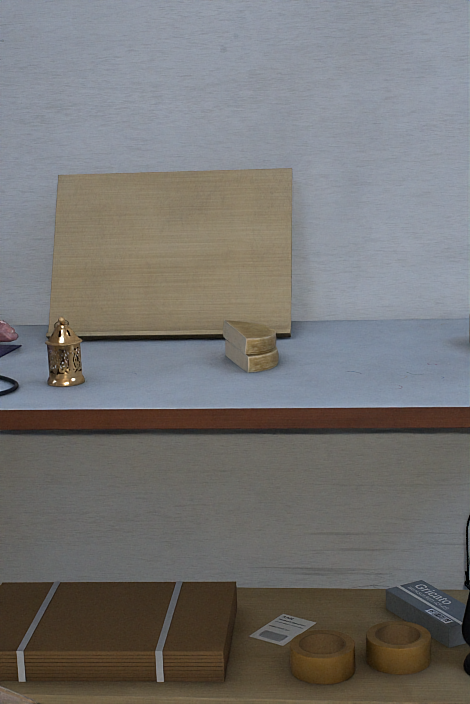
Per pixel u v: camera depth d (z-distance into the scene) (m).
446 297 2.365
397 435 2.434
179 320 2.257
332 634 2.149
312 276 2.385
